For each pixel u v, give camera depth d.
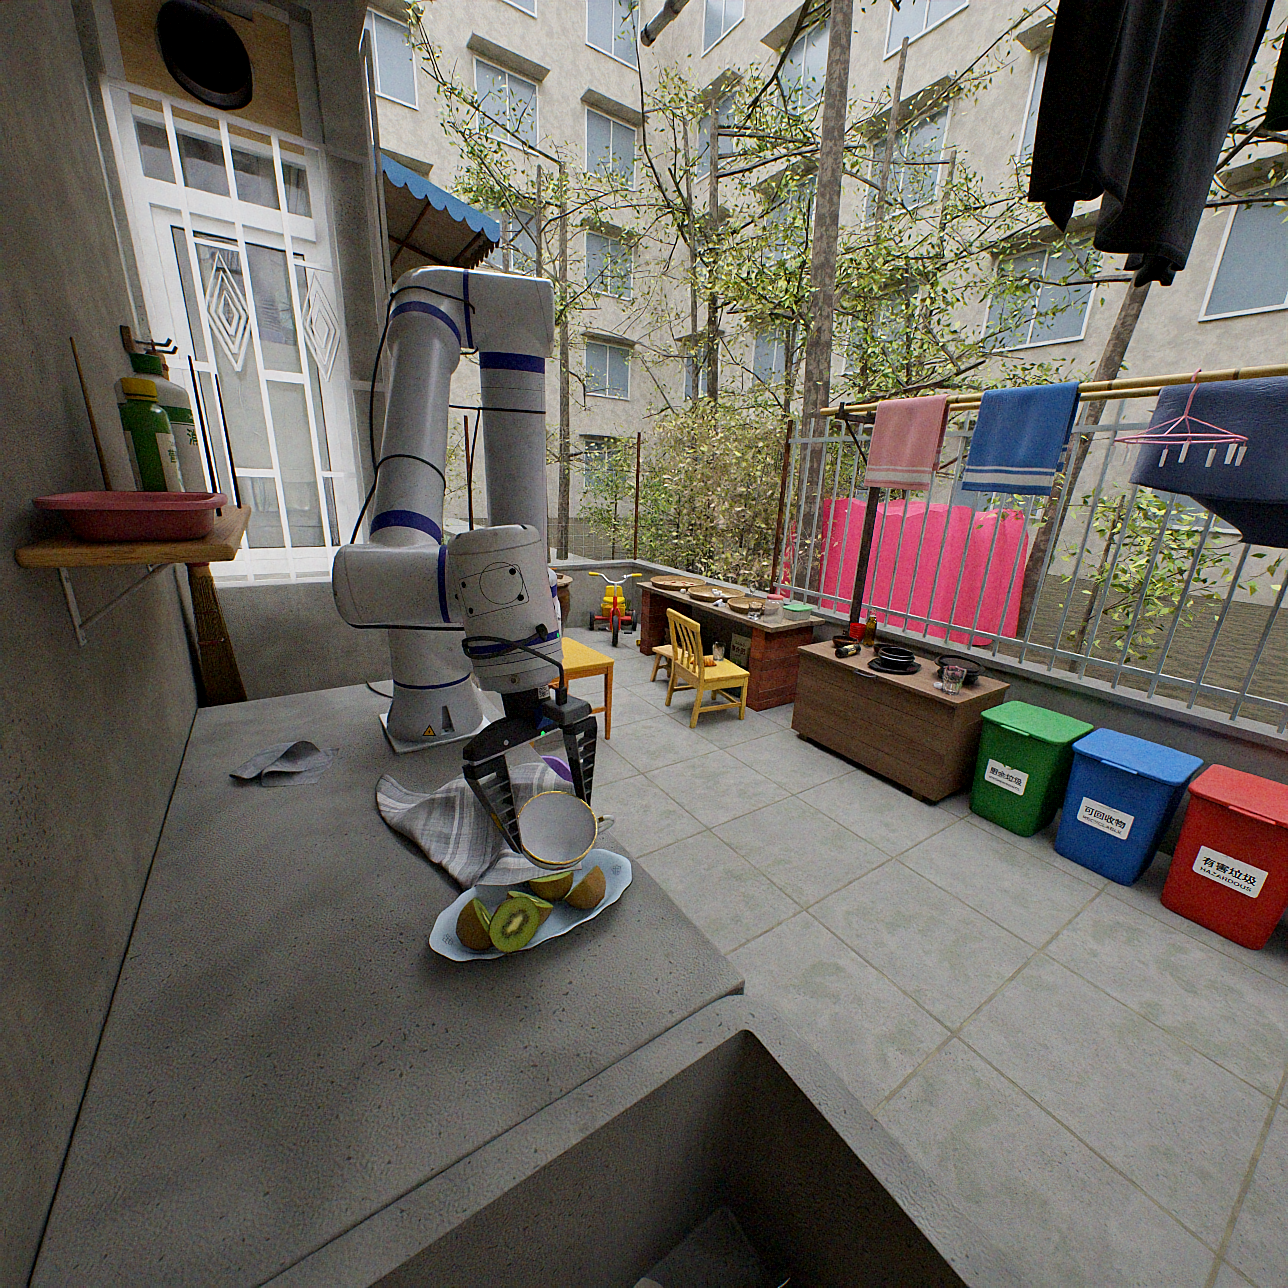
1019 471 2.078
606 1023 0.572
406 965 0.628
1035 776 2.152
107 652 0.736
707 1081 0.562
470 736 1.165
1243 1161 1.168
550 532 13.291
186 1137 0.460
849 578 5.302
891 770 2.558
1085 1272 0.991
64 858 0.528
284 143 1.403
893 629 3.102
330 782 0.984
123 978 0.598
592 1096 0.504
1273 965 1.670
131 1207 0.416
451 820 0.853
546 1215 0.473
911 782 2.480
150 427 0.714
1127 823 1.932
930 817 2.351
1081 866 2.080
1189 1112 1.258
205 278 4.048
